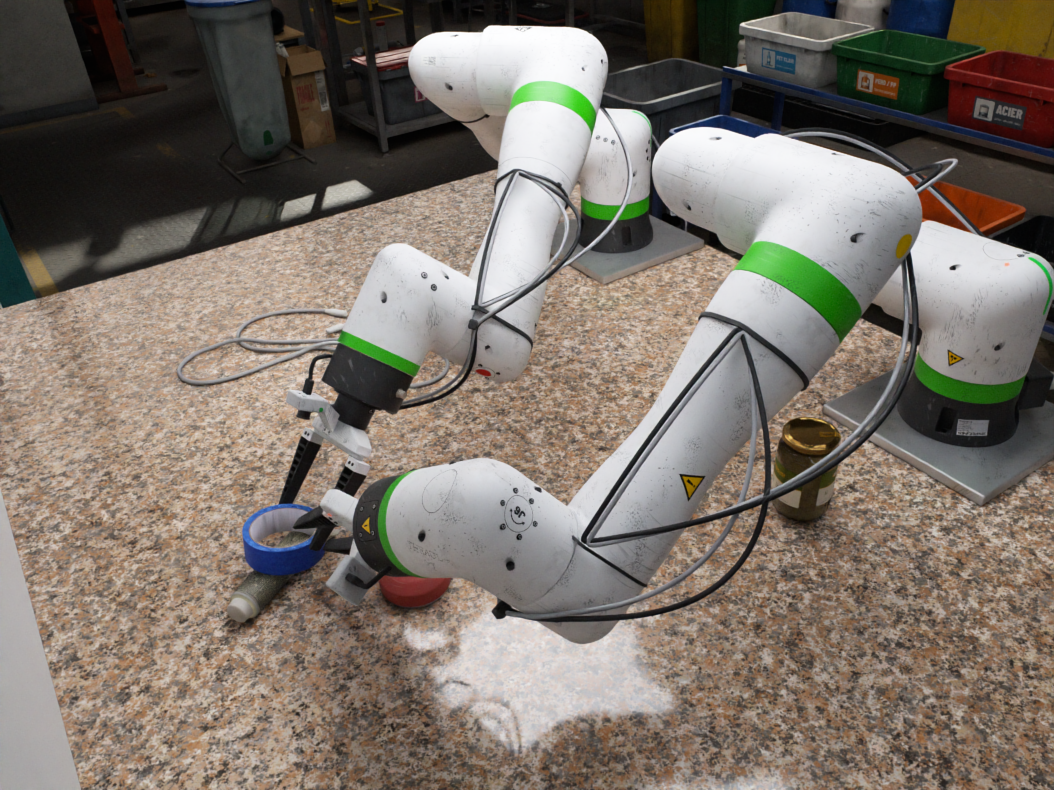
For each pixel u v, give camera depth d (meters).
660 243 1.735
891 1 4.609
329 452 1.262
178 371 1.449
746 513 1.116
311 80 4.876
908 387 1.233
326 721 0.896
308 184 4.586
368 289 1.030
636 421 1.287
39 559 1.111
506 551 0.729
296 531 1.109
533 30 1.237
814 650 0.938
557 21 6.933
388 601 1.024
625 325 1.515
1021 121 2.549
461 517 0.714
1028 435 1.191
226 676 0.948
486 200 2.002
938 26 4.467
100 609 1.036
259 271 1.757
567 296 1.610
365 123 4.963
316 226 1.928
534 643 0.964
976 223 2.691
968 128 2.653
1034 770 0.817
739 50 5.121
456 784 0.832
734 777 0.825
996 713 0.867
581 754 0.851
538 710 0.894
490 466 0.738
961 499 1.119
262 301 1.652
